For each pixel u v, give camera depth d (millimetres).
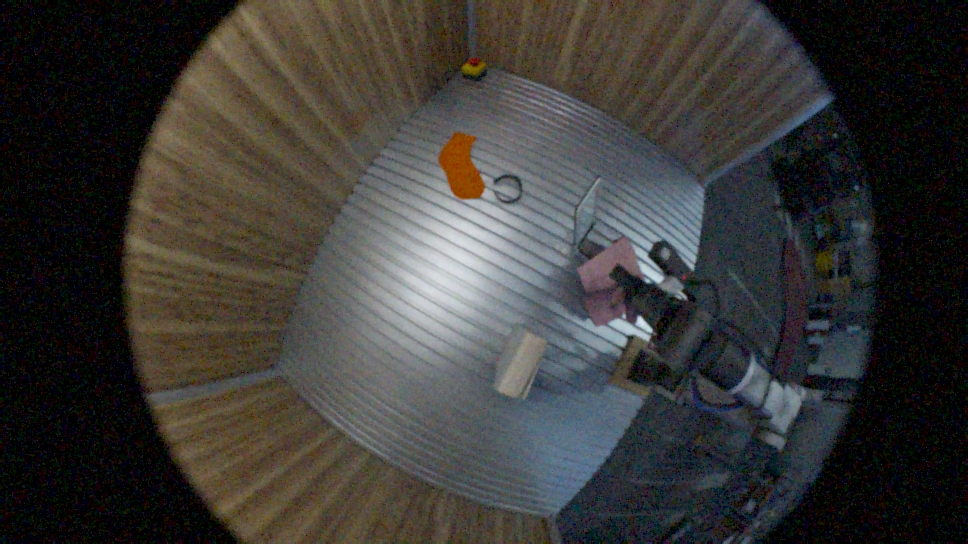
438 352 509
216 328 217
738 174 1555
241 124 144
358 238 538
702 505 960
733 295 1333
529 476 455
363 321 501
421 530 263
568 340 513
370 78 352
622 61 403
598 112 620
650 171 593
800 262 1419
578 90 595
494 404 485
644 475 1098
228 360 254
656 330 236
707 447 1124
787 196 1516
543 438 475
